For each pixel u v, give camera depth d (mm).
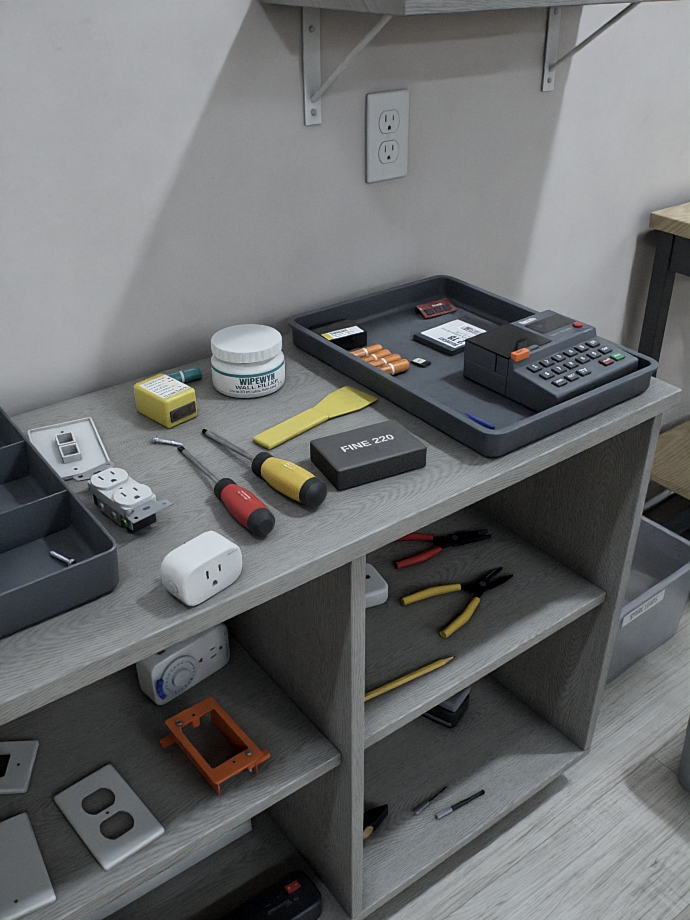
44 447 921
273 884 1132
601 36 1318
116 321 1036
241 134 1029
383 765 1338
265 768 954
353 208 1176
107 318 1027
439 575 1234
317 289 1198
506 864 1286
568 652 1308
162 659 1004
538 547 1288
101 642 673
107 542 720
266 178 1075
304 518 811
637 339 1736
